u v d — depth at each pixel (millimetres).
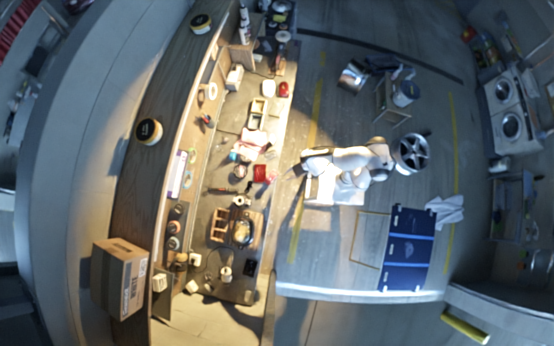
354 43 2881
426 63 2843
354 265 2336
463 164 2546
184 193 1300
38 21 1054
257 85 1738
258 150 1624
